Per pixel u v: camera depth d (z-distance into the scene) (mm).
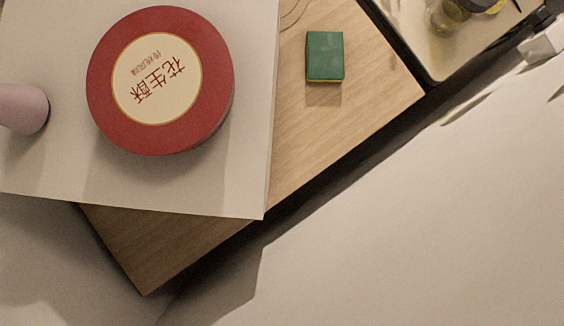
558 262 160
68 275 592
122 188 444
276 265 569
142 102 393
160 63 394
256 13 448
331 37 726
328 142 746
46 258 565
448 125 653
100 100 393
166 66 394
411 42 750
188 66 394
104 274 700
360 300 282
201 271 1076
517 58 753
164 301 852
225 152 445
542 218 204
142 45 394
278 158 745
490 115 507
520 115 408
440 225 307
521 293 162
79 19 448
